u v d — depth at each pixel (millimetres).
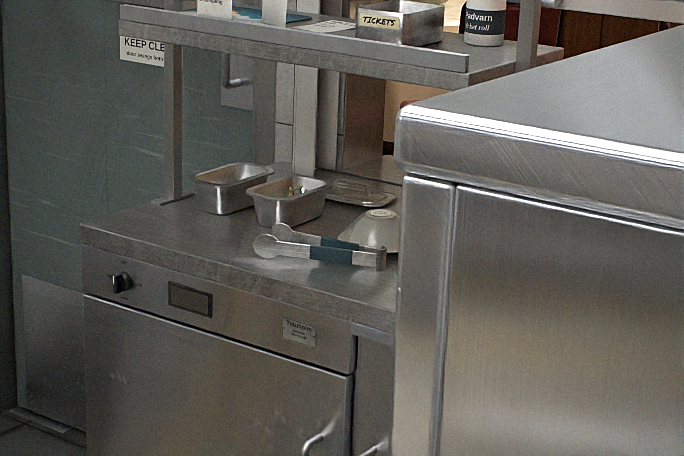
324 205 2513
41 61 3293
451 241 406
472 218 398
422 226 409
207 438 2285
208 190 2410
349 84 2713
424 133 398
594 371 386
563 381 393
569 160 372
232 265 2156
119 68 3143
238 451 2248
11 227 3507
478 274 402
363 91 2764
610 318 379
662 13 2176
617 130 379
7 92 3391
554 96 424
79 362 3474
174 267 2231
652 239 366
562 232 382
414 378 425
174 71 2423
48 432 3543
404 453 435
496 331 403
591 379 387
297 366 2125
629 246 370
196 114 3035
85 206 3323
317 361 2100
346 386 2079
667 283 366
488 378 408
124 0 3076
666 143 365
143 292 2295
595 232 375
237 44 2129
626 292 374
